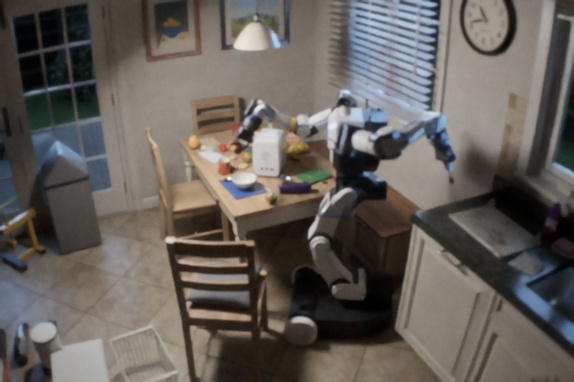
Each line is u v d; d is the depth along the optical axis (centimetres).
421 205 344.2
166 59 388.6
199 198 363.1
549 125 229.4
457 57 274.6
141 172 427.2
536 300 186.5
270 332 307.1
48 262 372.5
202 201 359.1
